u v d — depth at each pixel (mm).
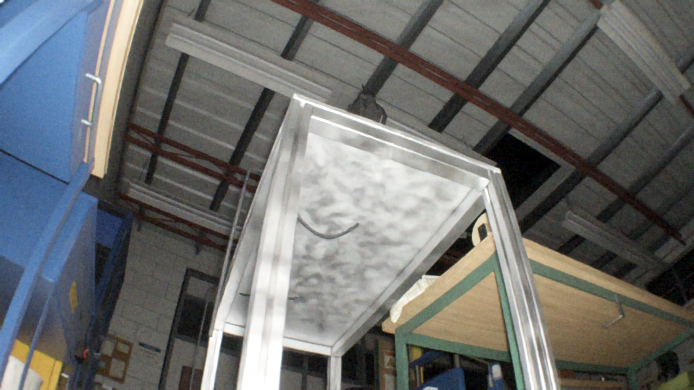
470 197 965
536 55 3191
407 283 1158
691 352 3821
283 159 675
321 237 1081
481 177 895
